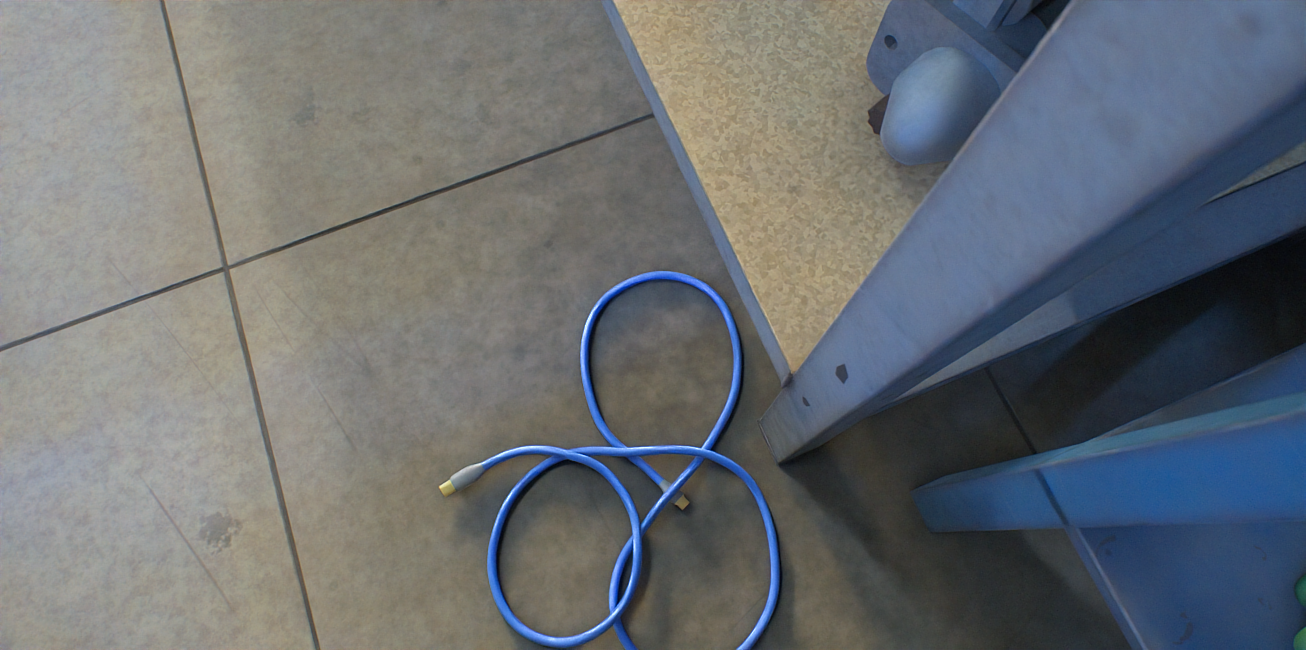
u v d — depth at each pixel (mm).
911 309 238
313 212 648
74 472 576
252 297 622
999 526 439
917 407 590
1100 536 357
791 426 474
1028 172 157
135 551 557
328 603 545
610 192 652
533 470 568
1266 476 237
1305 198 453
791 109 472
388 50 702
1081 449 356
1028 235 165
